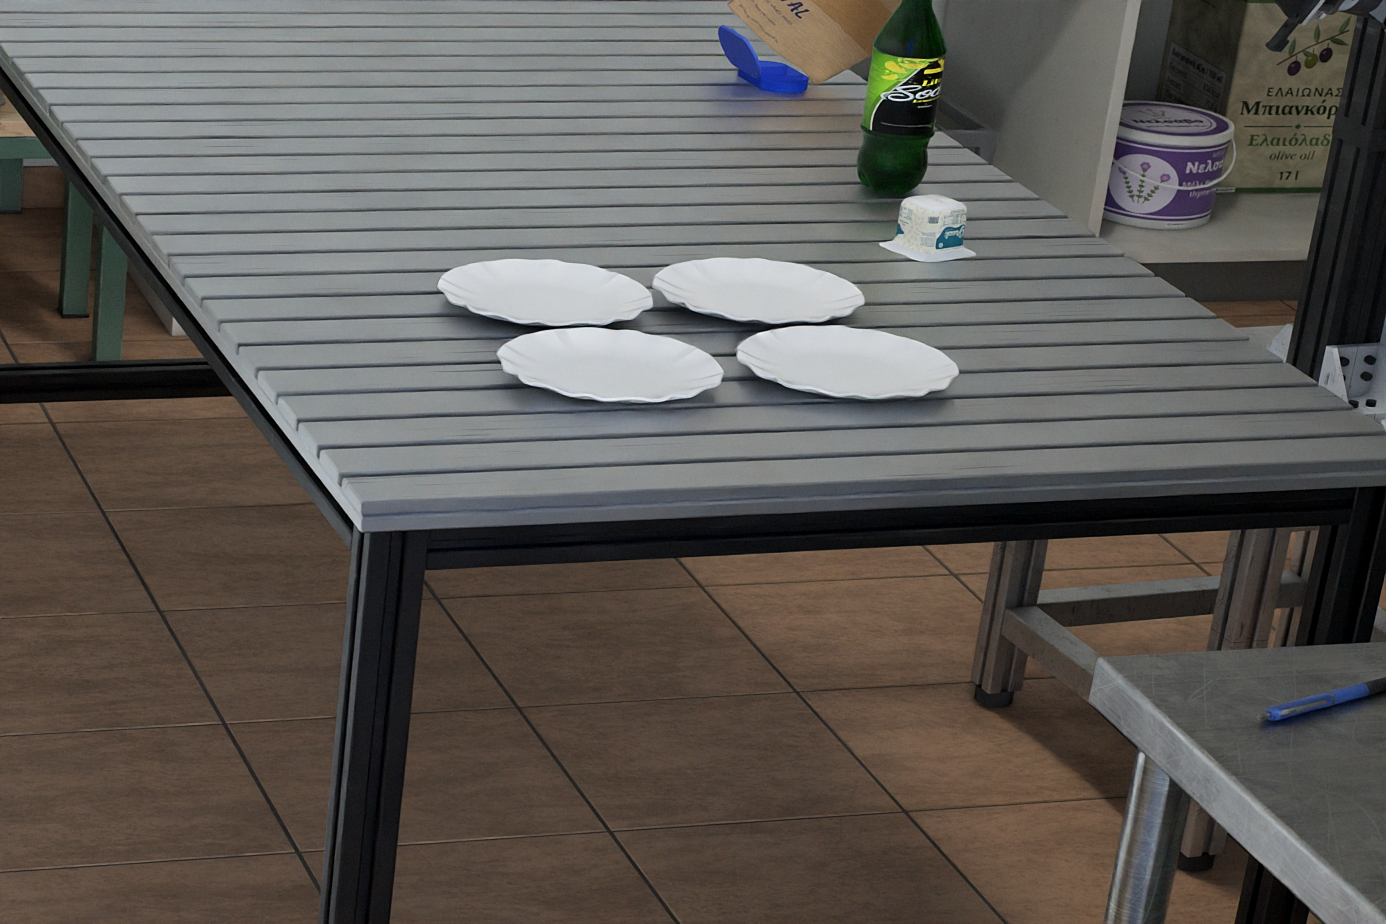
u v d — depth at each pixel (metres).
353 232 3.158
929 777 3.910
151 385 4.299
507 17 3.891
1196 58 5.738
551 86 3.660
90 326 5.006
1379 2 3.322
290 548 4.343
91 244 5.335
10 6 3.759
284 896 3.541
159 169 3.280
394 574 2.638
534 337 2.897
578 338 2.913
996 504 2.763
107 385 4.281
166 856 3.596
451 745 3.883
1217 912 3.677
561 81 3.672
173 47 3.666
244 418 4.731
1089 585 4.449
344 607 4.196
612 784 3.829
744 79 3.737
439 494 2.612
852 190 3.404
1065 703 4.119
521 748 3.891
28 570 4.217
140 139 3.370
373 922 2.755
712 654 4.162
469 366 2.867
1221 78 5.664
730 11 3.999
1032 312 3.113
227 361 2.965
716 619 4.255
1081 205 5.366
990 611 4.053
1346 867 2.138
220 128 3.416
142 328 5.017
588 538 2.675
